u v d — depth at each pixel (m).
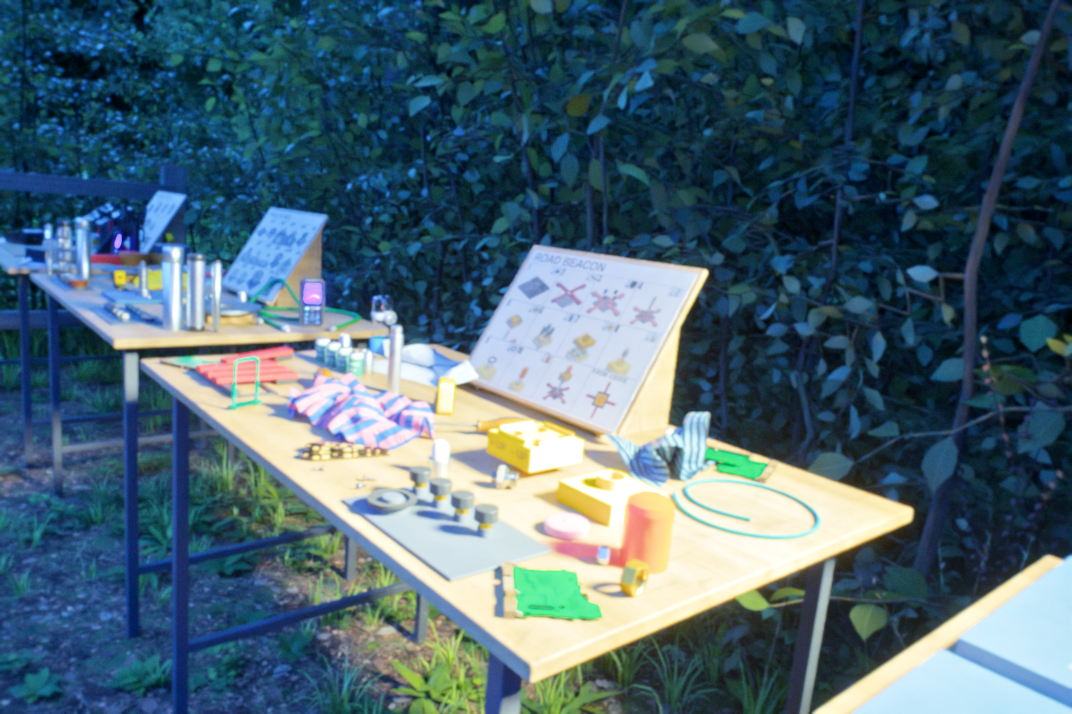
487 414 1.332
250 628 1.653
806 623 1.114
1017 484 1.239
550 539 0.847
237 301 2.220
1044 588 0.794
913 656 0.674
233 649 1.816
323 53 3.379
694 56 2.552
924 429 1.999
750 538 0.900
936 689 0.595
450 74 4.473
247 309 1.978
